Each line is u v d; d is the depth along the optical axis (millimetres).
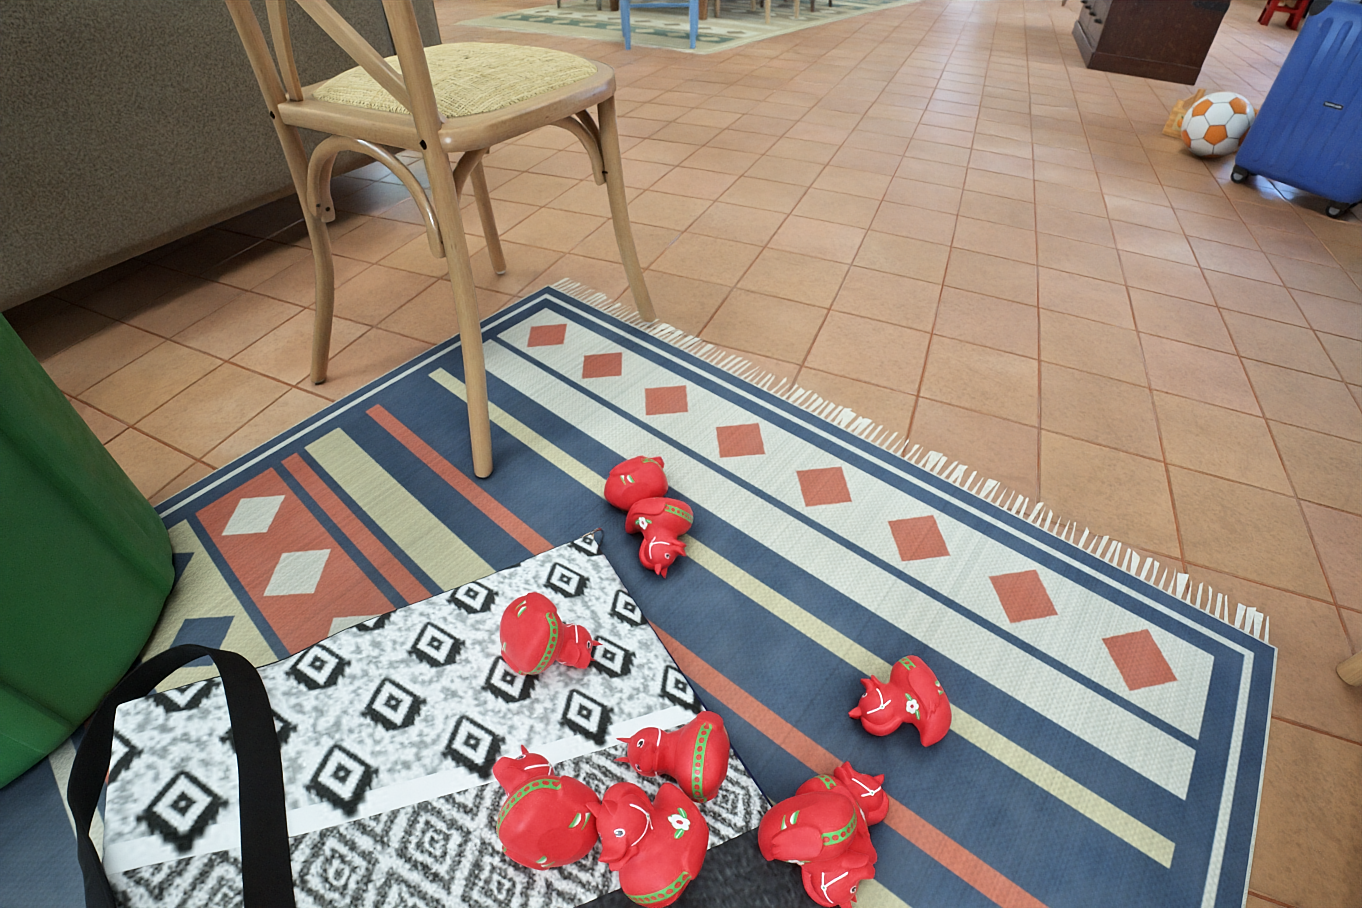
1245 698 622
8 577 502
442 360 1082
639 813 419
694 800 490
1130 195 1698
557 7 4272
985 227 1498
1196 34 2729
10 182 921
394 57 831
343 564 764
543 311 1195
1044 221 1538
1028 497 850
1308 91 1557
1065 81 2762
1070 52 3341
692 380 1037
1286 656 659
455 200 703
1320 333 1173
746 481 872
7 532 500
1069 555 772
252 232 1511
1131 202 1659
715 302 1221
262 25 1136
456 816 451
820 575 757
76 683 574
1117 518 819
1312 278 1353
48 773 559
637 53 2993
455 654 568
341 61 1295
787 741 609
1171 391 1026
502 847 417
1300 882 493
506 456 908
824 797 475
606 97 813
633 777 520
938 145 1962
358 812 431
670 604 729
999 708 628
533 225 1489
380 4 1322
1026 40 3567
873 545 790
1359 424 962
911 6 4493
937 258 1370
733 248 1391
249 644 677
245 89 1163
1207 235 1512
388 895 393
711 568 766
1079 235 1482
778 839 454
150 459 904
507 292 1255
